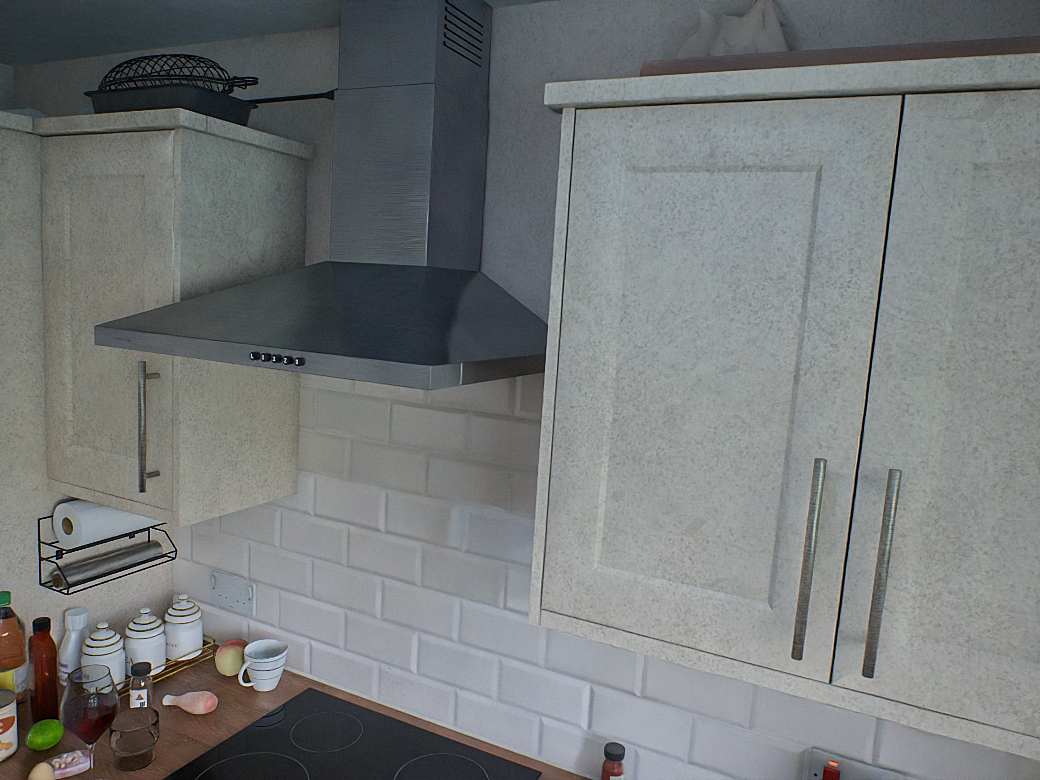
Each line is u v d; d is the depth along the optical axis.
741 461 0.978
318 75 1.617
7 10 1.603
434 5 1.258
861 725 1.243
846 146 0.884
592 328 1.045
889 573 0.906
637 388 1.030
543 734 1.512
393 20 1.295
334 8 1.478
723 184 0.956
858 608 0.926
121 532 1.693
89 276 1.512
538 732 1.522
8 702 1.408
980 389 0.852
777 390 0.950
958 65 0.811
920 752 1.207
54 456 1.608
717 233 0.964
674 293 0.996
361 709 1.647
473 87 1.384
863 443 0.906
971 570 0.873
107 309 1.497
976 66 0.803
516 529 1.496
